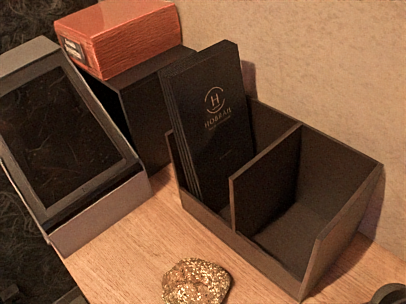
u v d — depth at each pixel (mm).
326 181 554
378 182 502
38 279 1228
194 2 604
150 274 574
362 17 379
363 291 505
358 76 433
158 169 757
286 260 559
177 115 500
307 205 631
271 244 586
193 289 507
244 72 612
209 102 528
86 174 591
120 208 654
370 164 459
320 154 531
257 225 595
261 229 612
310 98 525
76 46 597
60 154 586
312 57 477
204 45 656
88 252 617
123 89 588
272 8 480
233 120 582
